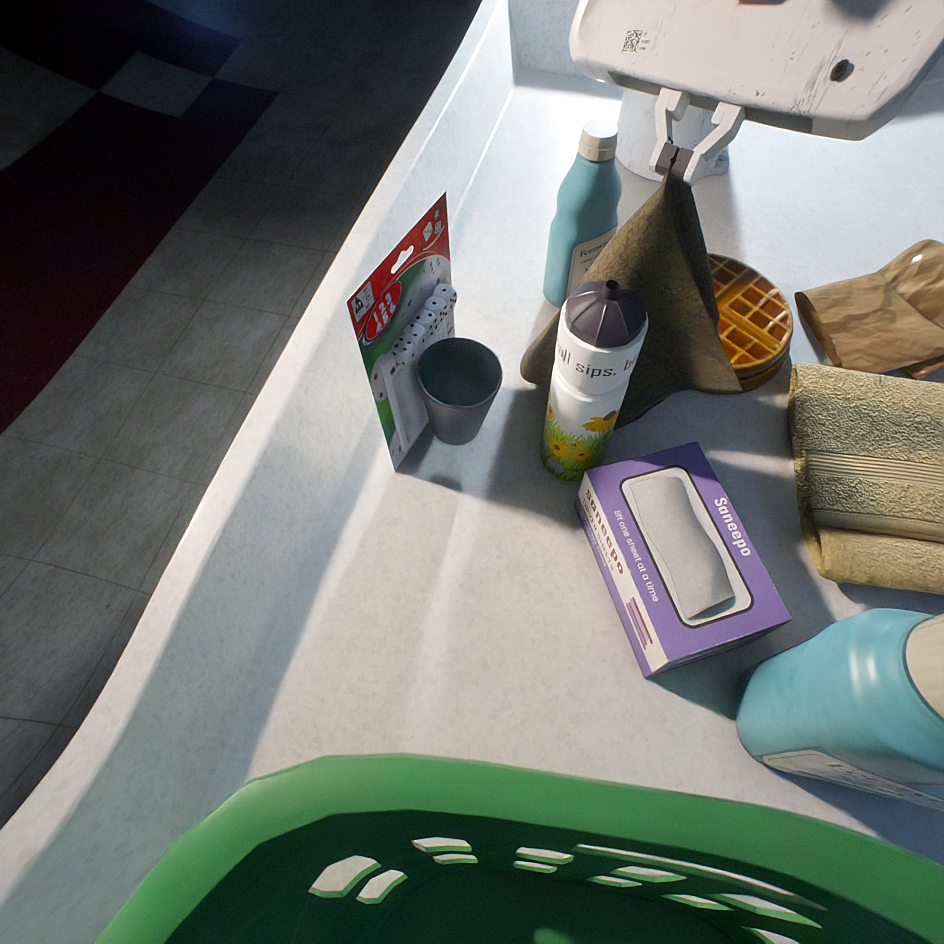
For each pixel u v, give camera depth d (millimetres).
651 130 742
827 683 322
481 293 679
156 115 2300
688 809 191
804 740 351
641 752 443
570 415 463
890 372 624
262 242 1935
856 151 814
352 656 479
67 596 1341
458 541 528
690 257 415
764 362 581
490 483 557
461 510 543
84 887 368
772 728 383
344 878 402
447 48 2578
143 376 1660
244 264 1883
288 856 209
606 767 438
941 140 808
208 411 1598
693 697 463
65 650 1281
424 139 697
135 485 1486
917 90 860
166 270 1876
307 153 2186
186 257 1905
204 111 2327
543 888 396
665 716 456
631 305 382
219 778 433
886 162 799
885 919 182
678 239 397
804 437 539
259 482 479
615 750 444
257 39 2587
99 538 1413
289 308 1784
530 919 388
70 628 1305
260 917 221
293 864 216
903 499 505
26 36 2417
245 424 494
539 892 395
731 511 465
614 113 868
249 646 466
